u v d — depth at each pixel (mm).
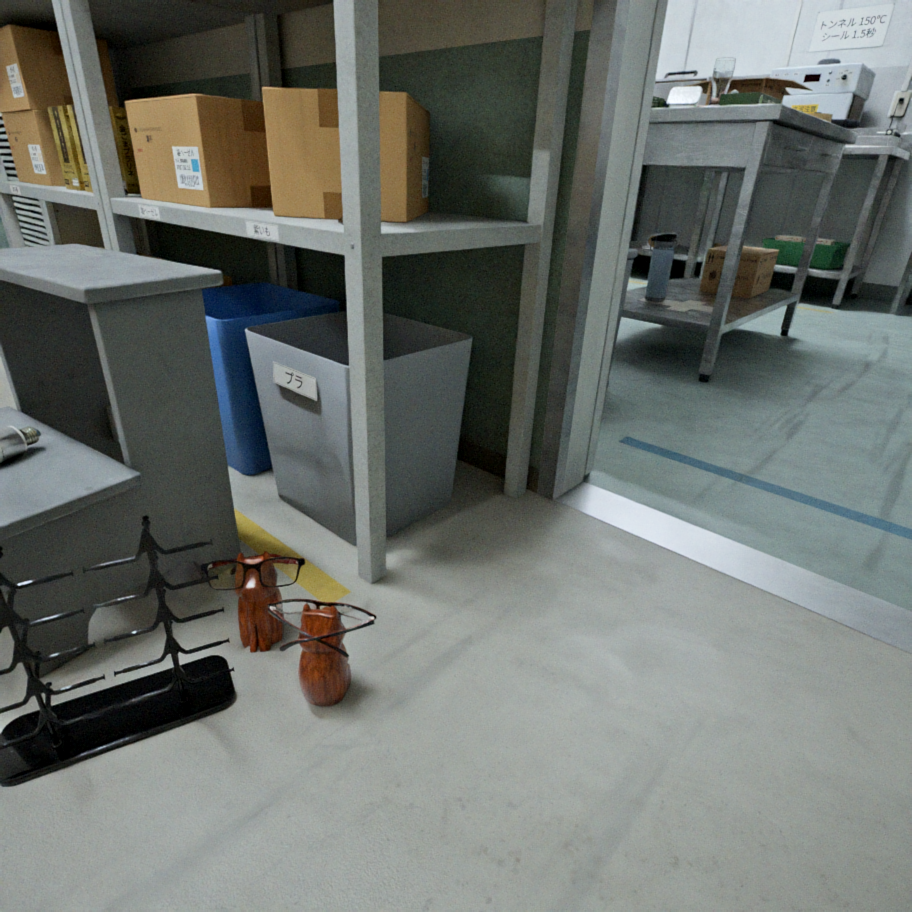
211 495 938
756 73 3835
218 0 1253
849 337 2791
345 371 906
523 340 1130
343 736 724
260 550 1065
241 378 1205
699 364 2274
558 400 1174
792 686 825
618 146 1013
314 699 746
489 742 724
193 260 2036
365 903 560
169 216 1080
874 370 2294
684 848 618
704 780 690
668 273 2275
